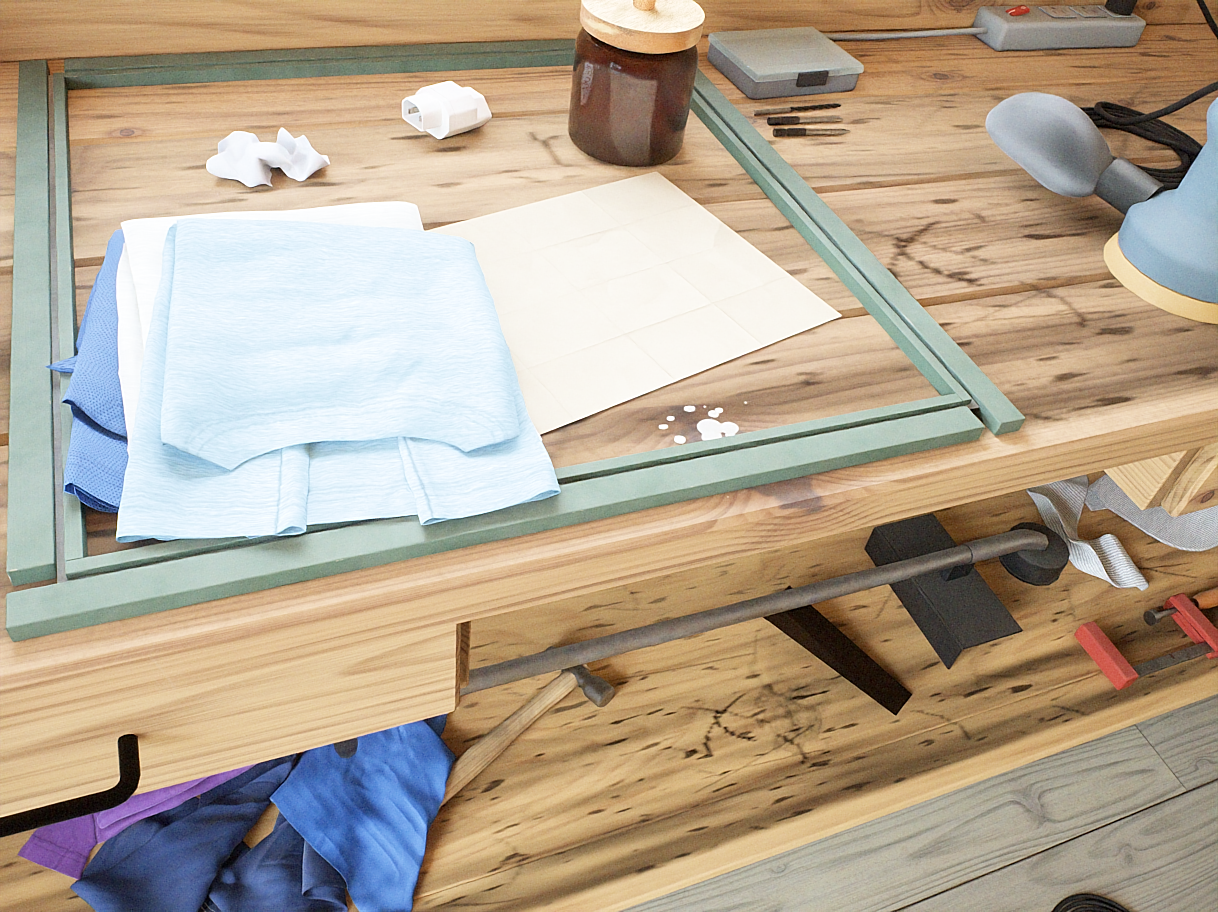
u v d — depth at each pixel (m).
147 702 0.505
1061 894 1.370
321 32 0.862
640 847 1.113
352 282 0.592
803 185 0.790
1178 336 0.728
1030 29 1.071
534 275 0.674
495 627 1.294
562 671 1.243
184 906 0.989
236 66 0.809
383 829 1.065
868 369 0.651
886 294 0.696
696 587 1.383
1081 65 1.088
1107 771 1.519
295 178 0.718
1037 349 0.693
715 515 0.543
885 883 1.350
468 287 0.607
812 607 1.340
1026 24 1.067
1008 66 1.057
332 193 0.716
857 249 0.733
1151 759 1.544
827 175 0.831
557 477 0.532
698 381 0.621
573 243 0.708
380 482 0.513
